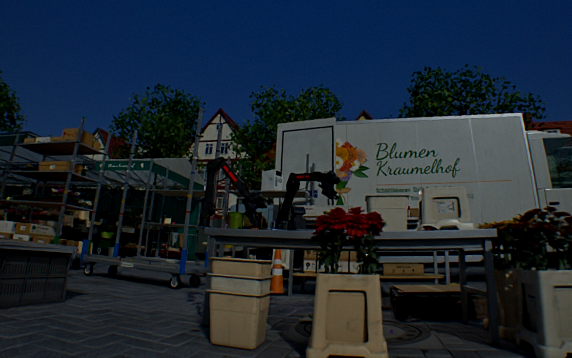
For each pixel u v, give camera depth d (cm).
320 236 141.6
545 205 479.1
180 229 1023.2
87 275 333.5
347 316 118.8
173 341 129.4
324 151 568.2
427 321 191.2
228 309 133.2
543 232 123.2
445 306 197.7
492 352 120.6
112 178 1100.9
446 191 181.0
